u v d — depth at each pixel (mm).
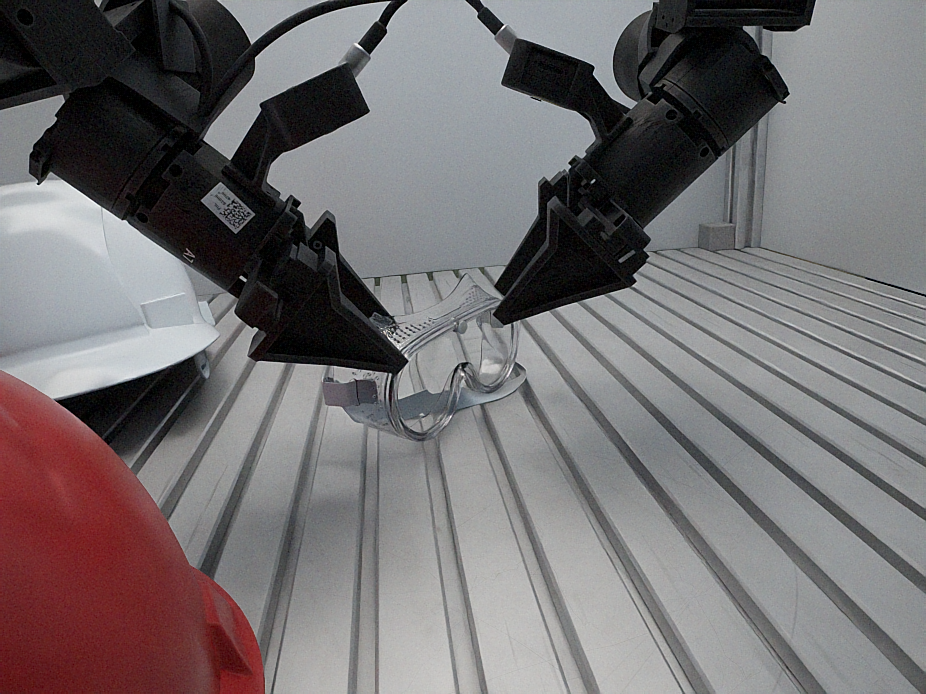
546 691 203
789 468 326
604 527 300
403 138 813
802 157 766
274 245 314
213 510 324
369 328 318
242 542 295
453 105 808
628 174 342
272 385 494
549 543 279
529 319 617
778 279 699
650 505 300
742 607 247
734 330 540
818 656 206
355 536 294
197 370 503
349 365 326
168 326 456
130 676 145
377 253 855
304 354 309
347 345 326
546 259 340
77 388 375
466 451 367
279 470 361
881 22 611
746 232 882
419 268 869
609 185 346
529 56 329
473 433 389
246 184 299
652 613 245
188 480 380
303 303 280
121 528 165
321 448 384
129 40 271
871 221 663
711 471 339
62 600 136
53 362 388
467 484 332
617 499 308
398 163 822
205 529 307
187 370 544
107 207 288
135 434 422
